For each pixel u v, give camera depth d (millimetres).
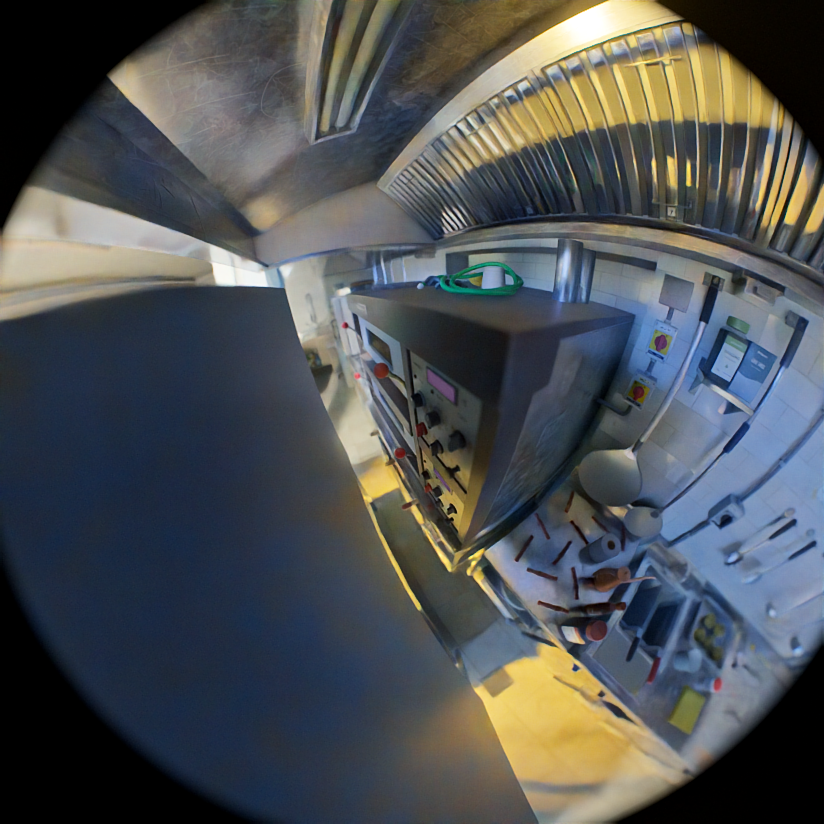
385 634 183
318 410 717
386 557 644
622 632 228
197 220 169
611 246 407
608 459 649
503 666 548
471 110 190
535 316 241
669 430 424
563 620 368
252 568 78
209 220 217
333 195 662
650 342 400
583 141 146
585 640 230
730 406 191
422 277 1605
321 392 3453
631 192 185
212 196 174
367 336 1025
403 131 318
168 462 51
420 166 507
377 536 736
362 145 335
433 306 302
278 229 632
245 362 196
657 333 367
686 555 290
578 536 635
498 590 717
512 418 276
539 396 292
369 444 2367
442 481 609
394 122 254
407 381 555
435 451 518
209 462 88
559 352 260
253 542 96
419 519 1445
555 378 295
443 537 705
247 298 224
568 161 228
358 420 2748
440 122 260
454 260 1284
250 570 75
